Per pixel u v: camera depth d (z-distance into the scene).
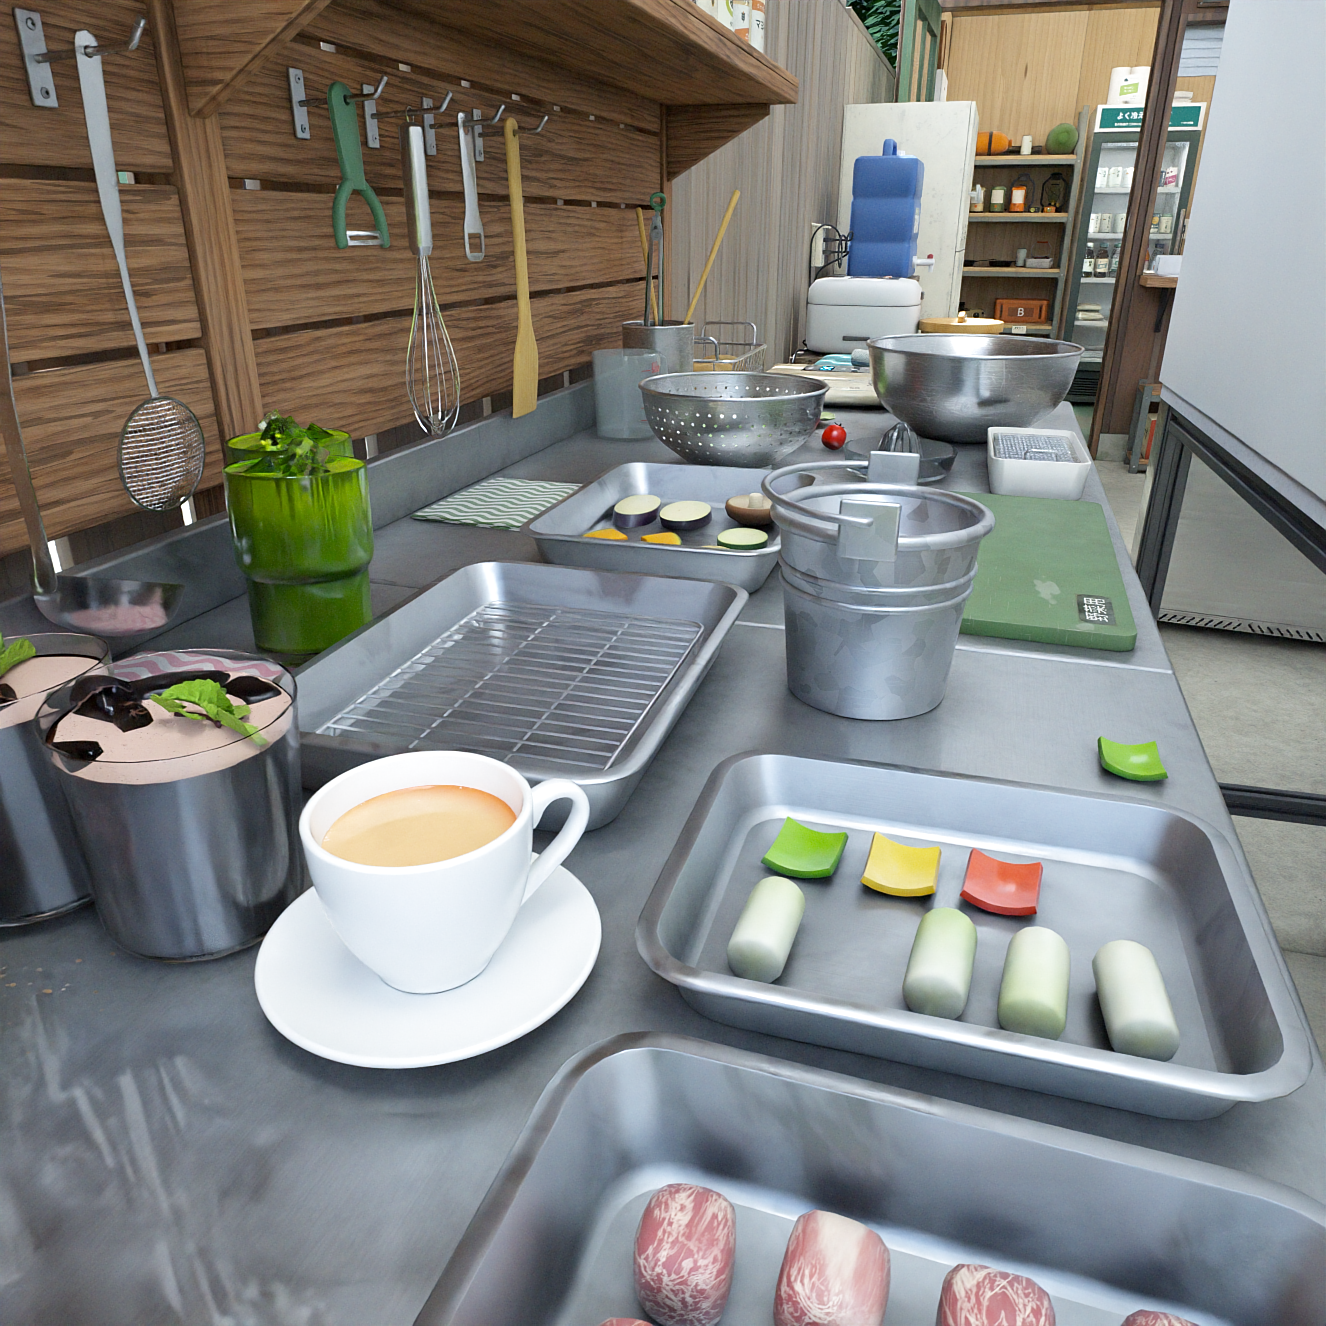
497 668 0.576
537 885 0.368
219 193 0.695
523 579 0.681
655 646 0.640
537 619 0.642
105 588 0.537
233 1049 0.331
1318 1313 0.226
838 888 0.406
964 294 7.218
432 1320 0.209
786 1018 0.325
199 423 0.658
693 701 0.575
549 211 1.217
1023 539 0.833
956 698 0.579
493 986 0.348
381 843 0.339
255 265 0.746
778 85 1.394
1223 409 1.167
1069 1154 0.248
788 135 2.670
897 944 0.374
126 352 0.700
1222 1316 0.241
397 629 0.595
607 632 0.662
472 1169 0.289
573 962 0.350
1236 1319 0.239
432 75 1.022
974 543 0.523
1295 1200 0.235
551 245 1.235
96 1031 0.338
